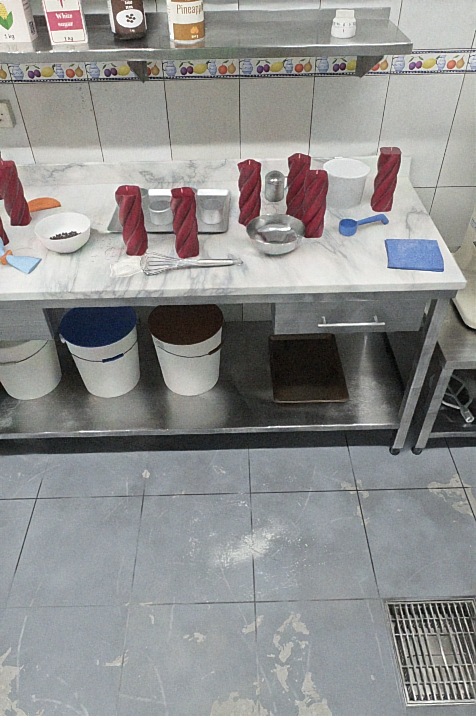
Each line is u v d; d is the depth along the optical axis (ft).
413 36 5.705
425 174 6.765
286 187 6.373
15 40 5.067
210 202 5.956
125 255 5.472
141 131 6.332
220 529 6.375
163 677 5.238
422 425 6.710
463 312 6.165
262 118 6.256
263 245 5.215
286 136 6.405
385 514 6.486
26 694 5.150
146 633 5.536
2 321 5.358
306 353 7.583
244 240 5.648
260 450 7.208
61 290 5.048
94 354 6.426
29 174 6.555
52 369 7.000
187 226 5.152
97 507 6.615
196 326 6.548
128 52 4.843
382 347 7.693
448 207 7.087
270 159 6.500
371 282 5.063
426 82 6.021
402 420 6.619
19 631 5.570
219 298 5.181
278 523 6.421
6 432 6.662
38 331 5.457
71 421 6.776
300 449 7.210
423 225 5.815
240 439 7.350
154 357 7.615
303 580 5.914
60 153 6.492
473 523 6.380
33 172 6.539
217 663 5.321
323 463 7.039
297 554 6.133
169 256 5.446
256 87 6.023
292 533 6.323
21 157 6.517
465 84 6.043
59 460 7.140
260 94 6.075
